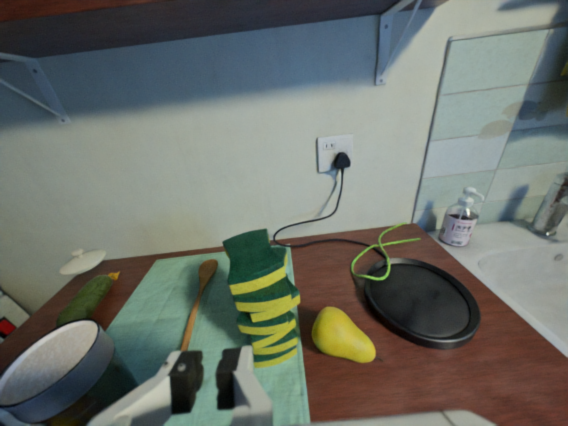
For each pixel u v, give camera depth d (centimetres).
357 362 31.6
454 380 28.5
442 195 58.5
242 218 59.6
